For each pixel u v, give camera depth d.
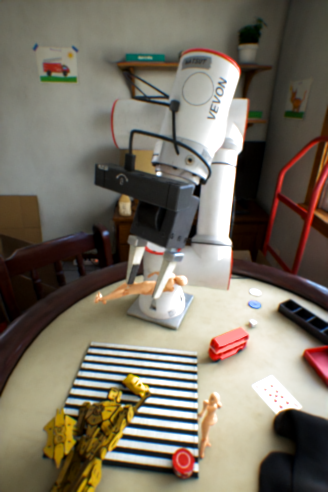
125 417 0.527
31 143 2.172
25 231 2.433
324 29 1.485
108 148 2.205
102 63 1.956
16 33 1.870
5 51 1.910
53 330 0.805
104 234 1.239
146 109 0.446
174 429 0.560
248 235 2.106
